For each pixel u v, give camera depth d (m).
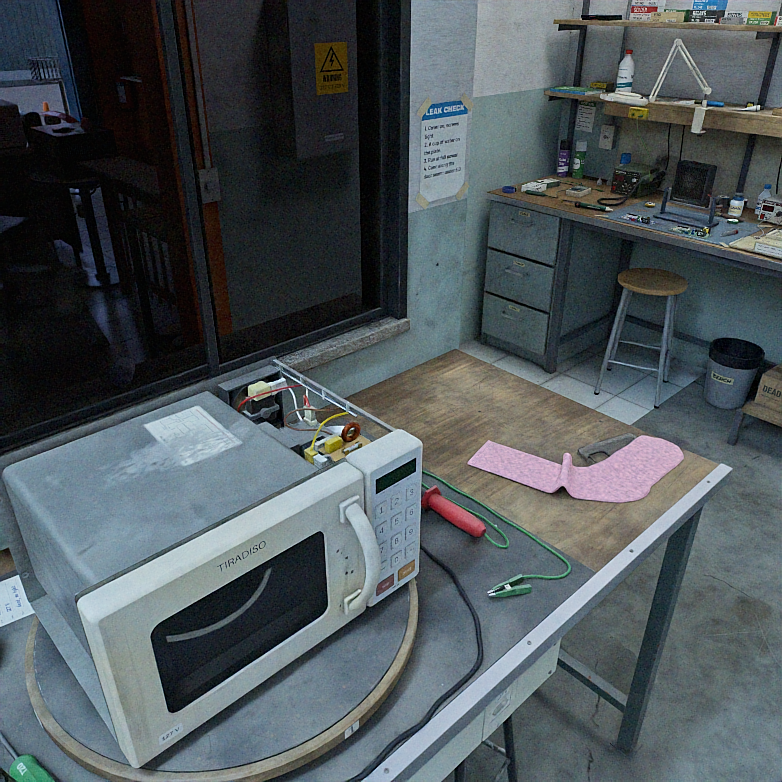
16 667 0.987
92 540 0.784
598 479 1.369
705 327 3.631
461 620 1.063
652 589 2.337
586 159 3.807
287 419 1.553
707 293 3.562
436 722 0.914
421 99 1.483
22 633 1.040
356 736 0.897
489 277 3.722
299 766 0.839
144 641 0.727
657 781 1.769
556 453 1.455
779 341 3.380
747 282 3.397
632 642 2.146
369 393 1.671
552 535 1.236
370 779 0.848
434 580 1.135
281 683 0.912
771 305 3.351
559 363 3.756
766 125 2.855
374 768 0.857
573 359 3.799
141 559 0.758
